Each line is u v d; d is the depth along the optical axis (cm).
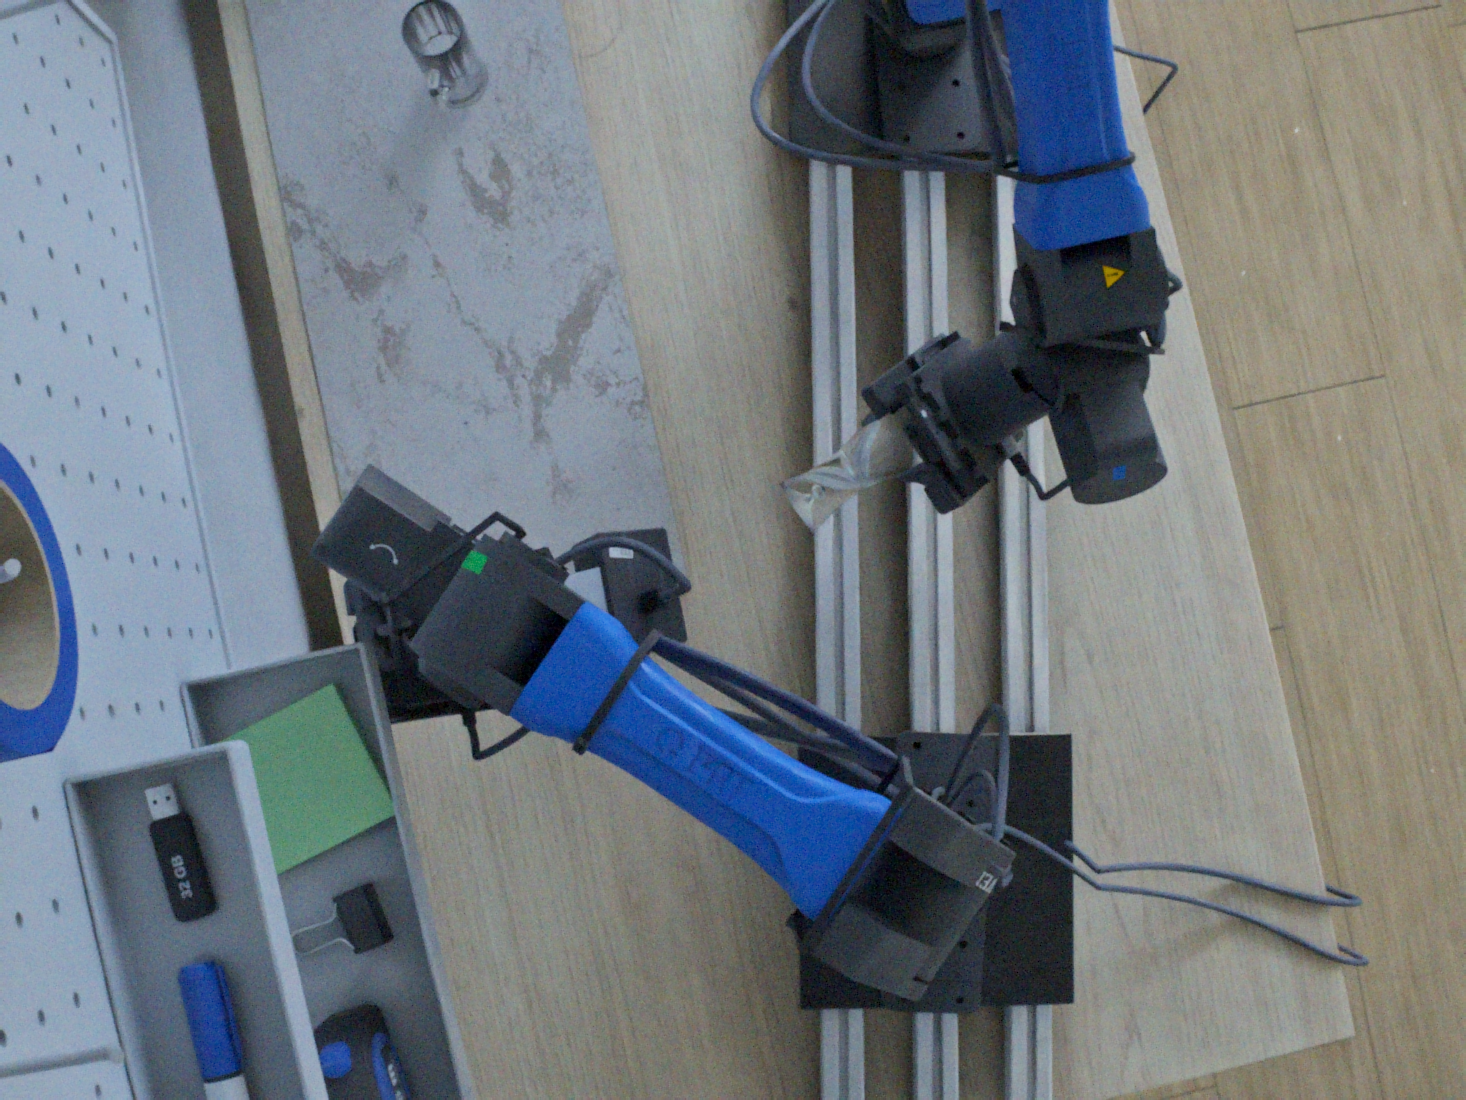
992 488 134.1
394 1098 89.0
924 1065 129.0
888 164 102.9
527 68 135.6
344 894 92.9
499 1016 132.2
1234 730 133.2
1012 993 128.6
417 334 134.5
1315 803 205.5
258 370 138.6
